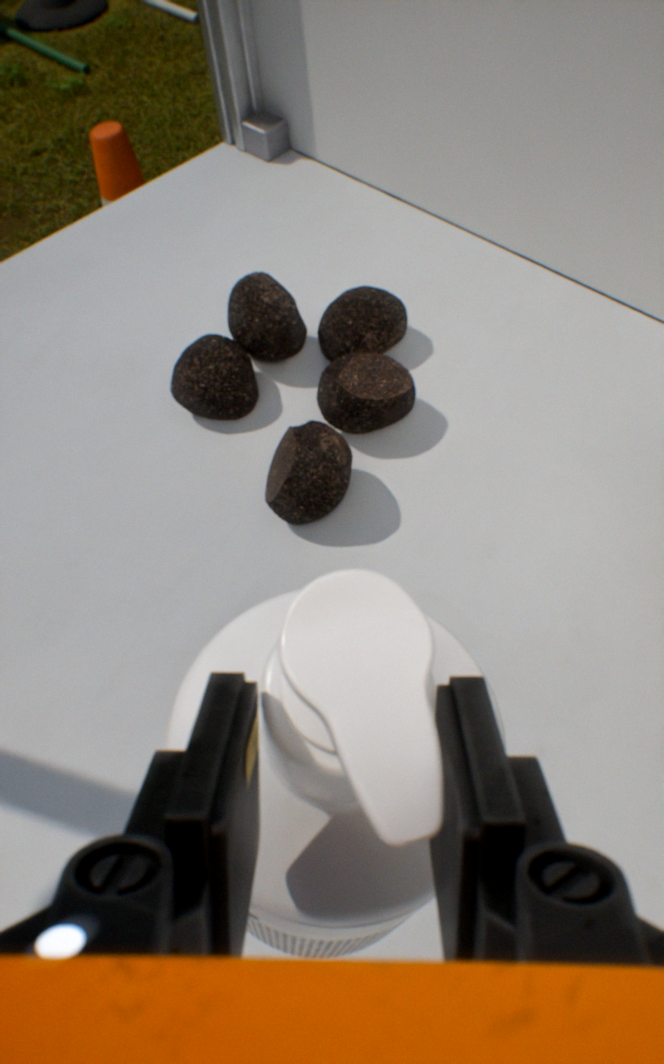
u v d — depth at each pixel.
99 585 0.522
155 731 0.461
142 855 0.108
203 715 0.130
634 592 0.491
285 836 0.164
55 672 0.488
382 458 0.566
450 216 0.713
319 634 0.131
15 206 2.343
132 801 0.439
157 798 0.125
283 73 0.757
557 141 0.601
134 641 0.496
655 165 0.560
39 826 0.435
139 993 0.067
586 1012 0.066
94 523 0.551
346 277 0.684
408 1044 0.063
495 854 0.109
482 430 0.575
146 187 0.785
